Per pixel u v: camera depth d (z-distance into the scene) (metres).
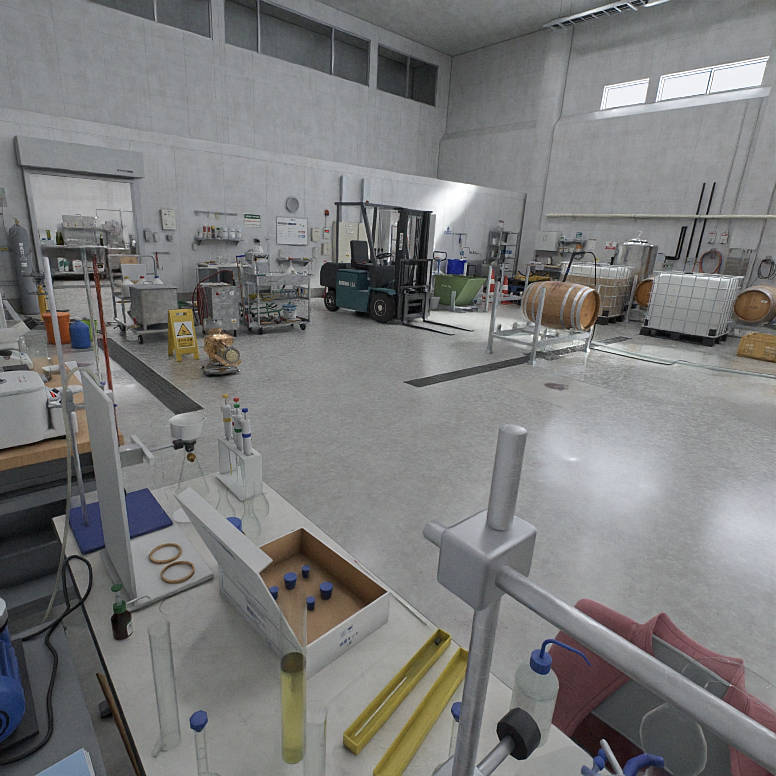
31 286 7.856
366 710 0.890
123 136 8.363
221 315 6.891
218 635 1.061
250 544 0.866
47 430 1.685
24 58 10.319
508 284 12.711
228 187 9.744
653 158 13.127
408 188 12.772
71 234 12.609
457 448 3.802
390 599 1.193
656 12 12.768
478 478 3.345
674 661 0.997
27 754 0.808
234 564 0.943
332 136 15.490
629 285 10.435
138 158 8.269
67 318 6.221
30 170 7.624
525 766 0.831
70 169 7.702
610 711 1.087
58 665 0.981
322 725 0.881
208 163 9.378
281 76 13.940
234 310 6.999
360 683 0.967
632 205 13.715
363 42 16.942
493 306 6.861
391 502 2.986
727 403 5.314
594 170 14.346
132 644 1.027
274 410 4.381
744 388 5.942
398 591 2.245
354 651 1.040
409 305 8.940
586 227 14.796
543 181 15.461
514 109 16.253
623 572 2.462
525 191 16.133
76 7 10.646
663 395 5.476
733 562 2.590
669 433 4.355
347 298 9.428
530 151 15.771
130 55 11.504
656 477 3.504
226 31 14.500
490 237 15.490
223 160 9.544
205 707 0.902
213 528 0.920
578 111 14.687
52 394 1.766
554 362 6.711
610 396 5.332
